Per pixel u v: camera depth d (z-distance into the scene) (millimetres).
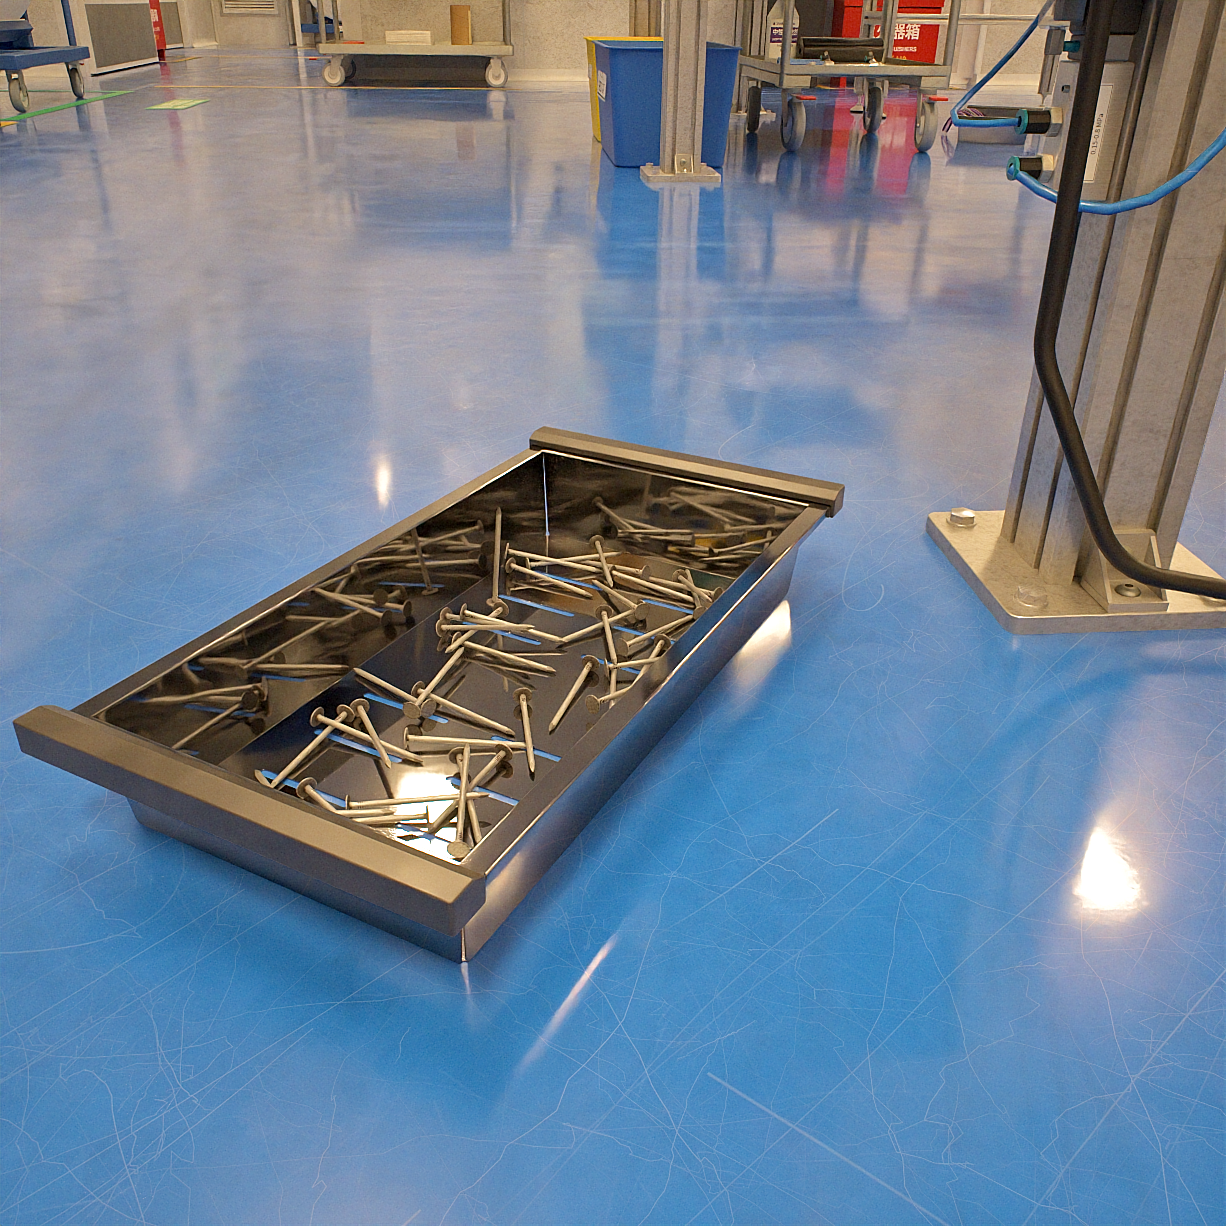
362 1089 391
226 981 433
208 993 428
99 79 5081
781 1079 397
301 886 470
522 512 765
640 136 2552
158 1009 421
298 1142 372
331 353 1202
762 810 529
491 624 657
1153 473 680
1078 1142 376
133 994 427
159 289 1454
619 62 2466
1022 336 1299
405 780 544
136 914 464
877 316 1374
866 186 2365
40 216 1922
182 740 531
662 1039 411
